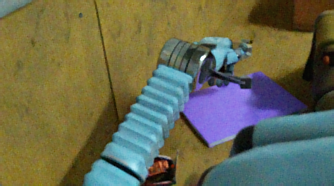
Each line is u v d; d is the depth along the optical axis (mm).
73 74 554
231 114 765
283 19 1161
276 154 119
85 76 582
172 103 522
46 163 529
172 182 628
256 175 118
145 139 496
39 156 513
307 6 1035
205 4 1024
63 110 546
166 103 523
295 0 1039
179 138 734
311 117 130
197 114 775
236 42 989
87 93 594
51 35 496
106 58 629
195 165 668
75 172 598
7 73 438
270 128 137
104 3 595
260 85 844
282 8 1237
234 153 153
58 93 529
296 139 128
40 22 473
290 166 112
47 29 487
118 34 648
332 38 668
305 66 840
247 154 127
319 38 698
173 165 657
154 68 800
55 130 536
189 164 672
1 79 431
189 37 955
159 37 797
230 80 611
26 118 479
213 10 1094
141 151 488
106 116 657
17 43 444
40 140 510
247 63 952
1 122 441
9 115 451
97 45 597
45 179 532
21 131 474
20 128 472
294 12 1059
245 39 1054
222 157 678
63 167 567
